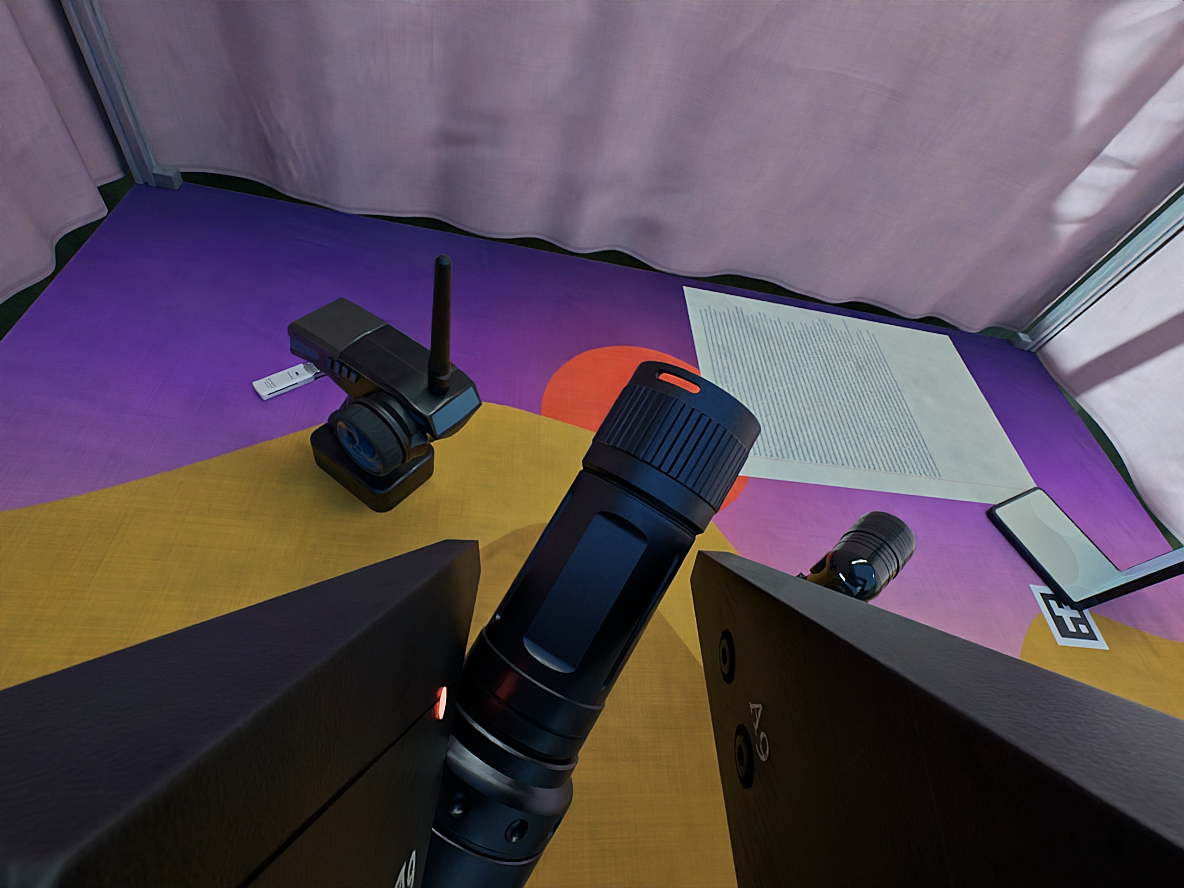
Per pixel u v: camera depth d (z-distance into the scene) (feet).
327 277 1.966
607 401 1.944
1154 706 1.750
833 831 0.181
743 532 1.757
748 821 0.259
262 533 1.395
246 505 1.427
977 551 1.955
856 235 2.410
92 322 1.630
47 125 1.623
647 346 2.166
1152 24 1.824
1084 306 2.640
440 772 0.292
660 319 2.284
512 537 1.555
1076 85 1.983
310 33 1.737
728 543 1.719
